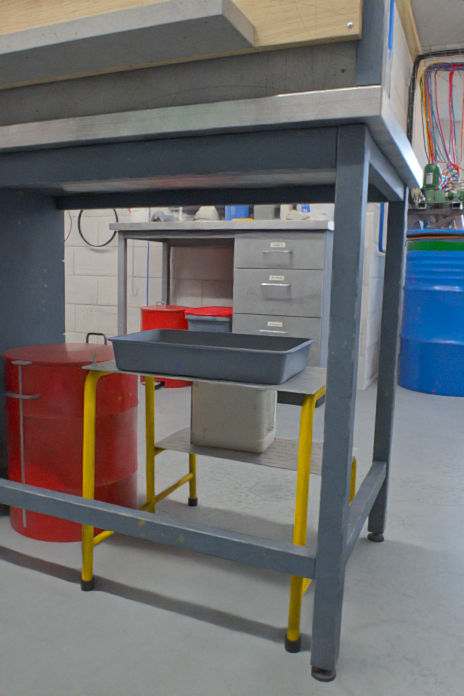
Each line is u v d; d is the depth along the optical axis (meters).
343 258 0.804
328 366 0.830
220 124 0.825
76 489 1.320
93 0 0.862
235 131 0.844
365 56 0.736
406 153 1.010
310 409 0.925
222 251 3.457
